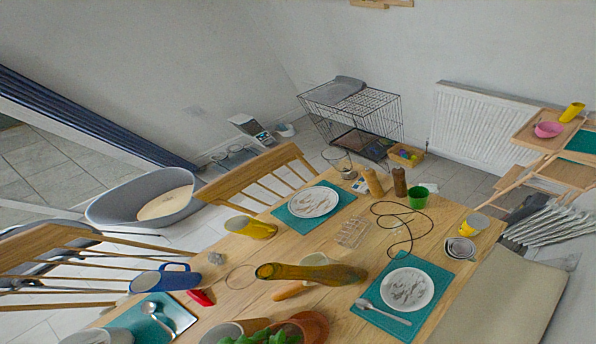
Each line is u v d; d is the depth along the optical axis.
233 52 1.522
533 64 0.911
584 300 0.631
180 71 1.386
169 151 1.578
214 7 1.321
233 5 1.376
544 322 0.635
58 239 0.511
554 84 0.939
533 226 1.011
